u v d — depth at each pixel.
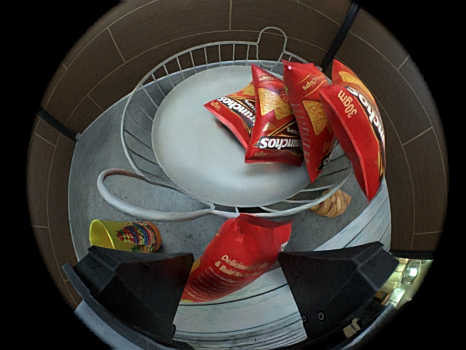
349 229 0.215
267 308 0.165
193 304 0.160
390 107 0.143
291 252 0.084
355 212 0.224
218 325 0.143
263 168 0.232
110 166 0.219
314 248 0.202
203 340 0.106
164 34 0.143
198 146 0.237
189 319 0.143
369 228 0.215
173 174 0.197
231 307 0.164
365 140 0.060
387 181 0.252
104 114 0.267
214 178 0.223
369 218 0.222
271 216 0.089
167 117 0.238
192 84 0.258
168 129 0.237
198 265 0.090
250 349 0.085
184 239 0.197
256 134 0.161
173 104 0.245
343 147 0.091
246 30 0.208
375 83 0.156
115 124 0.252
